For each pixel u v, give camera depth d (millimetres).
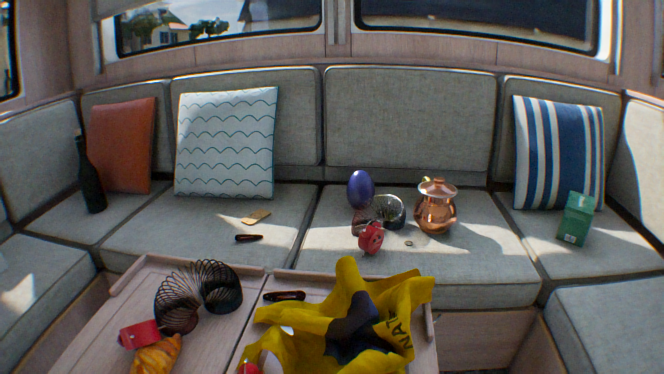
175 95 1157
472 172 1139
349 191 968
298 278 591
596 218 902
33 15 921
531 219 919
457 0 2733
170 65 1241
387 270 734
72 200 1098
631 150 867
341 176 1252
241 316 503
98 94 1197
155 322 414
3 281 579
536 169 923
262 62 1159
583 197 804
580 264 691
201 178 1056
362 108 1098
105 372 359
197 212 1009
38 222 916
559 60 1035
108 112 1109
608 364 405
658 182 714
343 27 1067
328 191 1145
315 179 1271
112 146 1089
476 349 790
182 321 444
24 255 713
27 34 922
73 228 884
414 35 1093
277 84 1100
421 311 510
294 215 986
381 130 1118
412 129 1104
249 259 778
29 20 906
